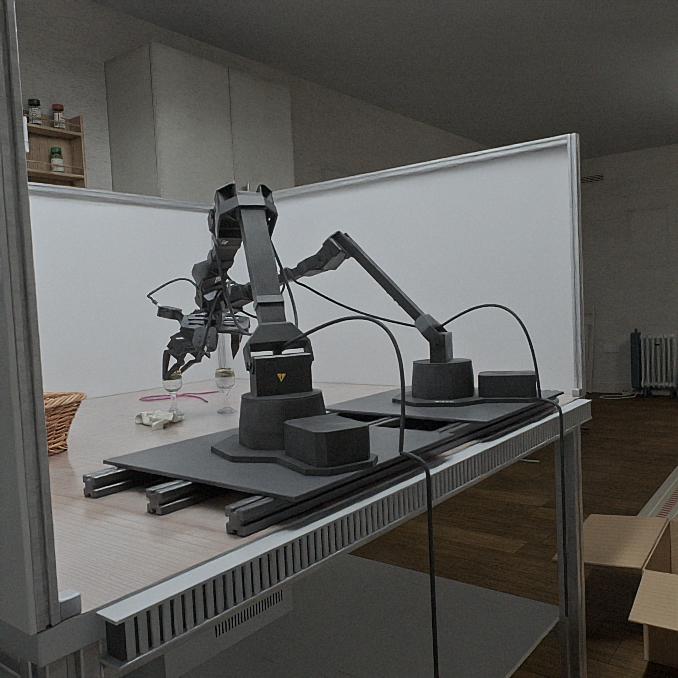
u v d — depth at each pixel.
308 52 3.443
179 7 2.861
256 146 3.071
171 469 0.893
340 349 2.048
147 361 2.132
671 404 5.767
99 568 0.652
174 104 2.697
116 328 2.043
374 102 4.366
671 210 6.136
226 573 0.642
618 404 5.894
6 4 0.507
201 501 0.858
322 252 1.413
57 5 2.647
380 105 4.439
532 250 1.650
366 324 1.980
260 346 0.988
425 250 1.837
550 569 2.452
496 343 1.728
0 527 0.538
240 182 2.989
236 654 1.508
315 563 0.748
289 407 0.940
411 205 1.854
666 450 4.153
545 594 2.251
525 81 4.082
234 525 0.727
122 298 2.060
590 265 6.619
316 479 0.807
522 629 1.559
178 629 0.597
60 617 0.542
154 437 1.317
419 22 3.136
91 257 1.976
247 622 1.587
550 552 2.612
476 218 1.736
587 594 2.236
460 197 1.759
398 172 1.848
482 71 3.863
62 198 1.904
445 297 1.810
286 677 1.405
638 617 1.630
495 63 3.740
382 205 1.913
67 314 1.916
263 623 1.630
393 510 0.881
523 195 1.653
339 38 3.280
